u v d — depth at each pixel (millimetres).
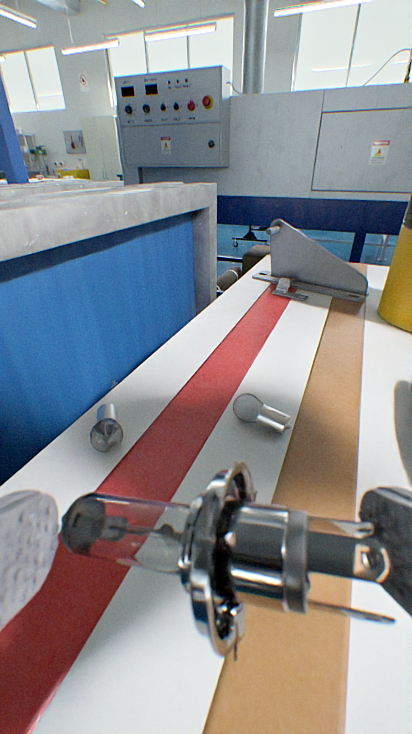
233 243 4448
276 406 271
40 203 314
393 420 256
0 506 72
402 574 72
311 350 353
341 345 362
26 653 135
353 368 321
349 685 126
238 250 4293
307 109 1580
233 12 5453
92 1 6123
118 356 523
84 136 7012
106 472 214
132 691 125
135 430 247
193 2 5551
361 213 1703
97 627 142
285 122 1640
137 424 253
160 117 1747
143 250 527
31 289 353
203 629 68
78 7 6240
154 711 120
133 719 119
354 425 251
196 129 1707
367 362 331
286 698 123
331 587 155
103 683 127
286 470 215
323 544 71
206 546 68
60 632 141
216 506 70
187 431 246
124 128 1851
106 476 211
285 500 195
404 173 1551
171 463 220
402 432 245
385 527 78
